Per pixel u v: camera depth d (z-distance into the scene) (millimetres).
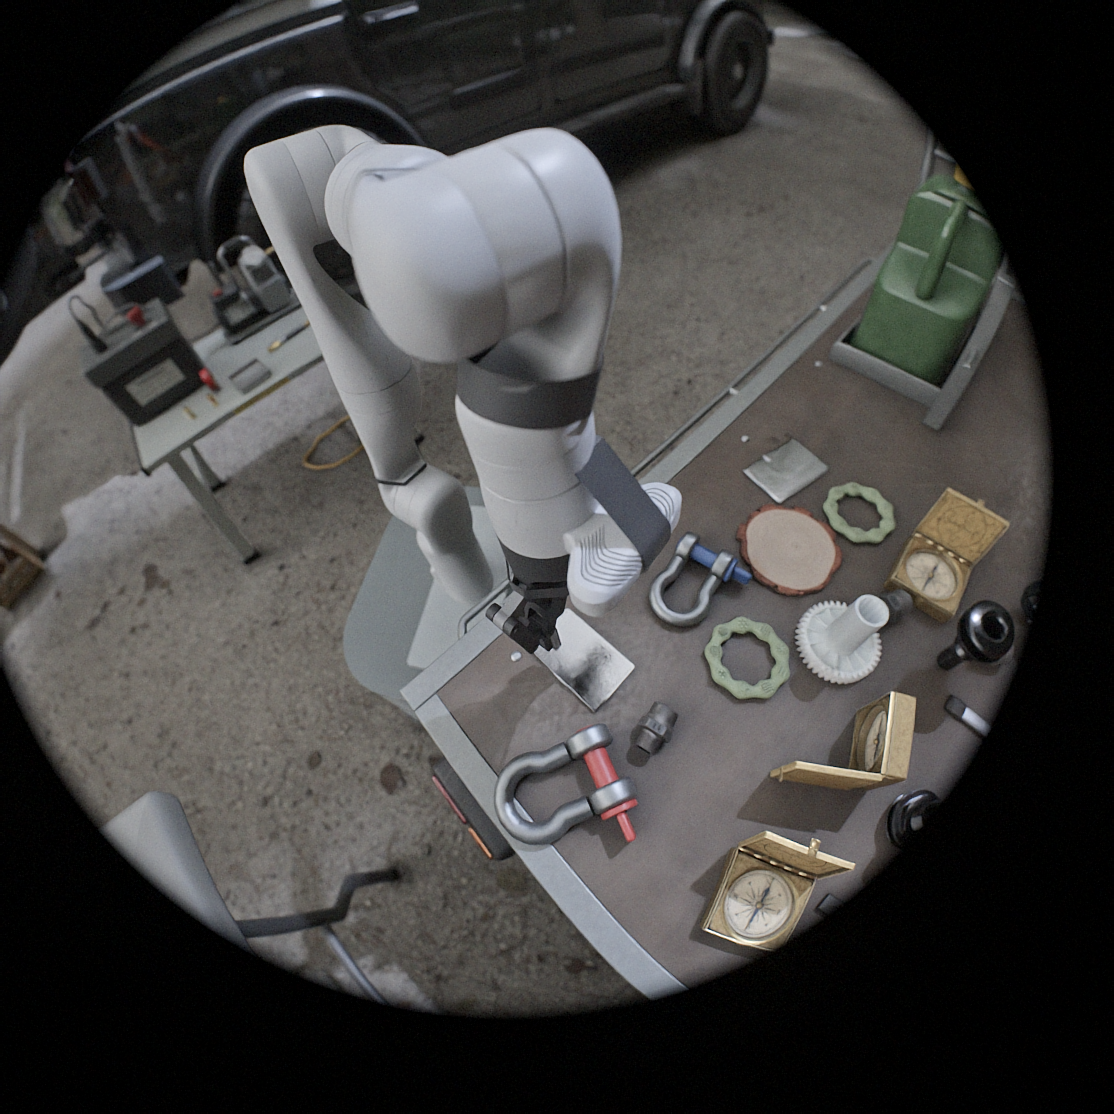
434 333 160
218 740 1092
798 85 3829
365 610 925
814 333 744
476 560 801
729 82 2787
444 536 693
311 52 1477
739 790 394
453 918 807
